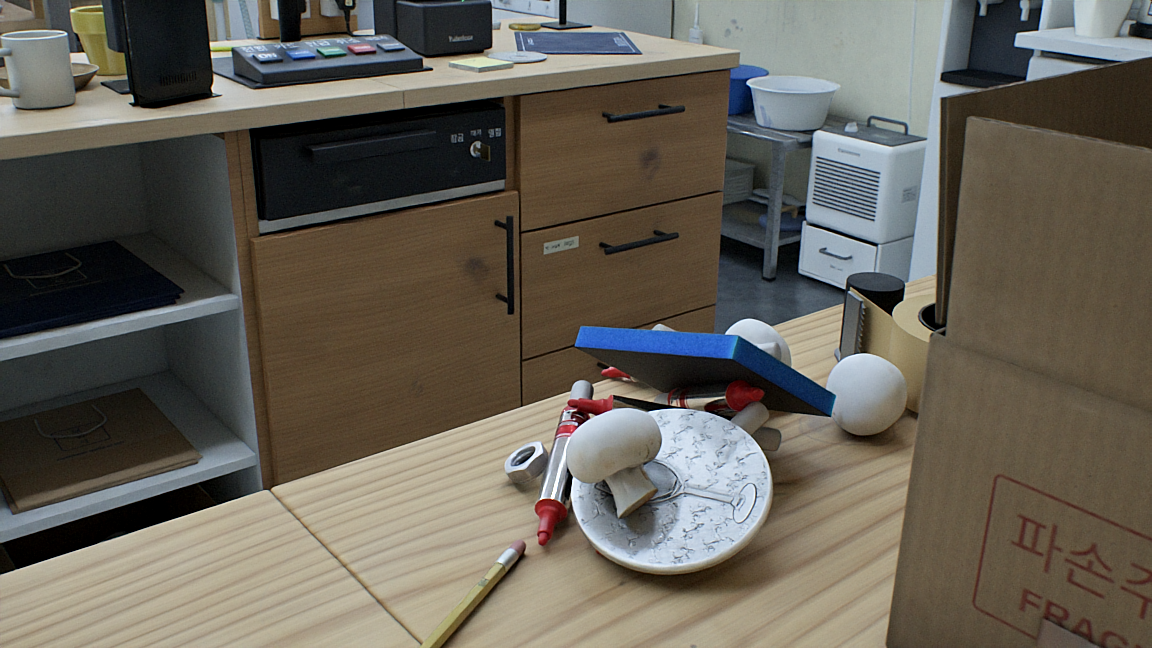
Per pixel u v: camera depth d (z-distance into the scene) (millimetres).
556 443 603
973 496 433
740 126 3509
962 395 426
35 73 1427
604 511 552
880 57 3511
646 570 525
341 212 1652
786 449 657
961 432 430
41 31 1479
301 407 1691
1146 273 357
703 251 2141
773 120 3458
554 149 1840
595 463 528
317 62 1671
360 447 1782
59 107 1460
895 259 3335
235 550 551
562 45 2032
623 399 620
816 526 580
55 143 1347
